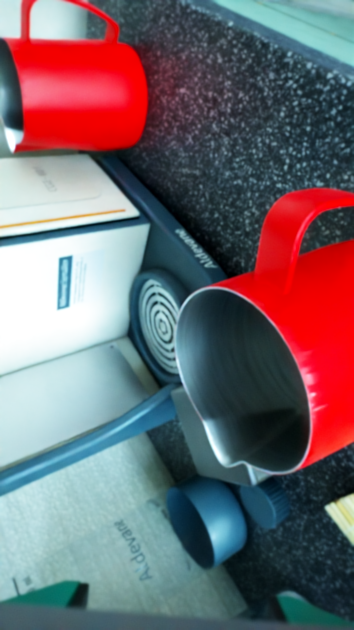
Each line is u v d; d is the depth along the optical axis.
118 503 0.479
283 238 0.143
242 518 0.371
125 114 0.345
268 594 0.378
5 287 0.312
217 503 0.369
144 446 0.537
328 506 0.266
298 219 0.140
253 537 0.376
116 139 0.362
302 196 0.147
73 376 0.390
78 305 0.370
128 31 0.352
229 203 0.298
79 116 0.327
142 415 0.351
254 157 0.268
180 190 0.344
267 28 0.267
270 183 0.262
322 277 0.162
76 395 0.376
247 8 0.399
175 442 0.466
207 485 0.383
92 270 0.349
